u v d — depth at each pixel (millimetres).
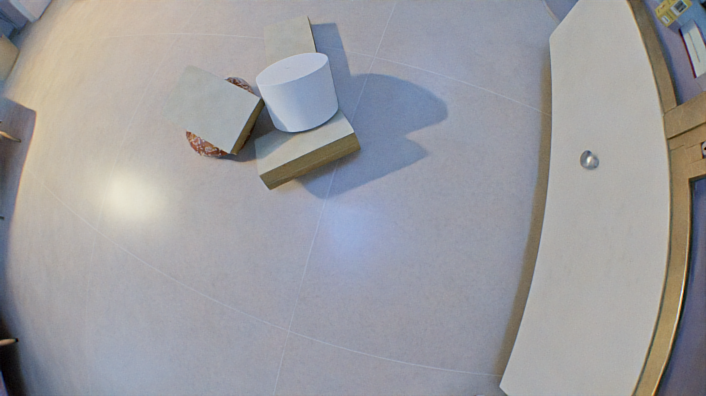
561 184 422
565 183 410
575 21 418
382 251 500
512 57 595
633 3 233
